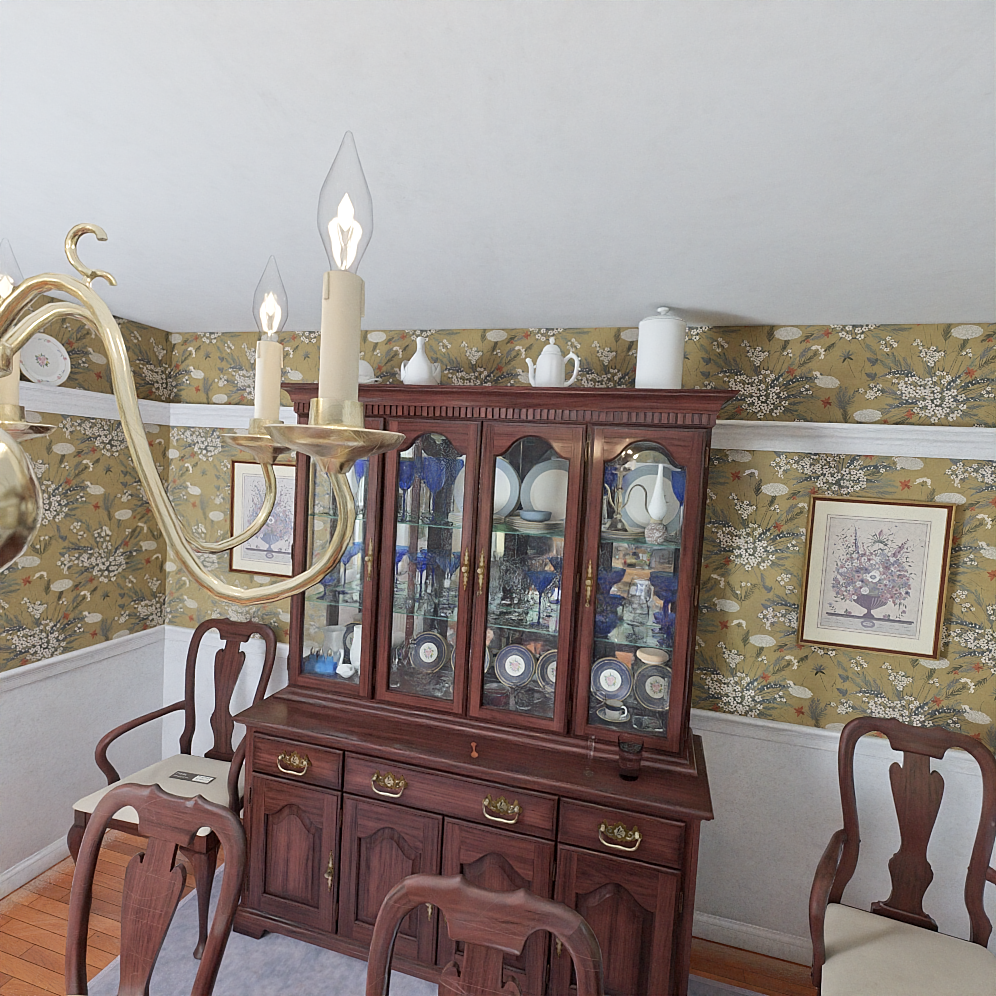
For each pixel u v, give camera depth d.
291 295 2.052
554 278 1.713
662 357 1.866
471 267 1.659
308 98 0.921
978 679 1.954
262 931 2.092
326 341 0.330
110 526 2.570
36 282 0.329
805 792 2.115
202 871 1.972
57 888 2.288
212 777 2.257
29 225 1.529
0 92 0.951
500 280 1.759
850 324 2.018
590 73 0.827
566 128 0.962
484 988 0.956
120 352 0.334
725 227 1.303
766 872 2.162
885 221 1.230
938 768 1.987
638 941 1.709
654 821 1.684
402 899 1.010
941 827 2.000
